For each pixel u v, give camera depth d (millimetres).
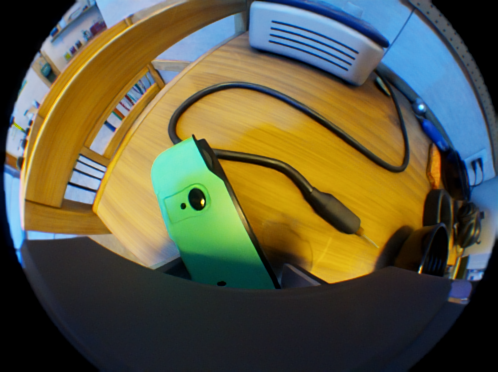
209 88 144
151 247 104
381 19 95
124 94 456
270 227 116
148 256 101
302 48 144
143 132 134
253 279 51
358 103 164
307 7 85
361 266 107
